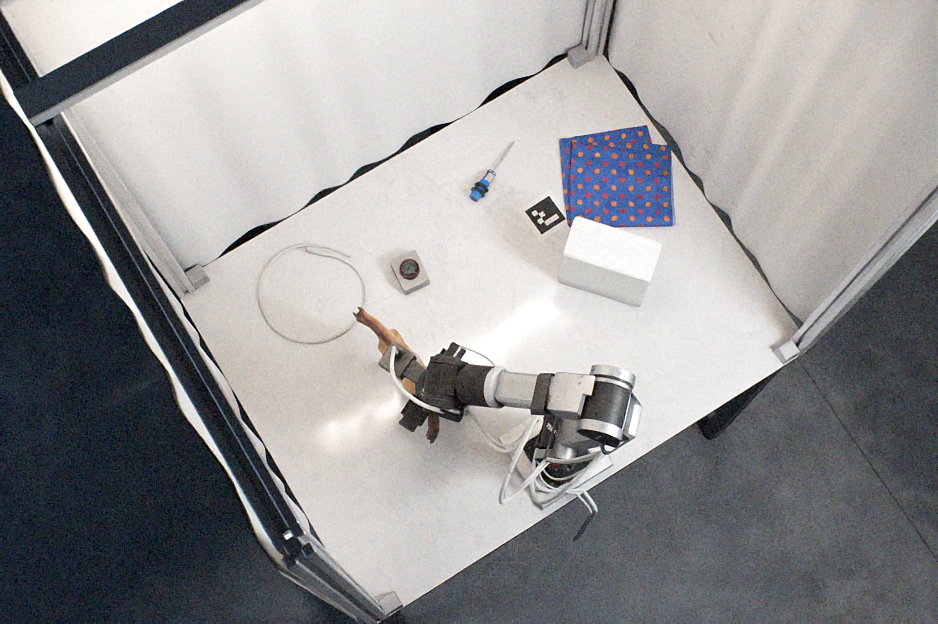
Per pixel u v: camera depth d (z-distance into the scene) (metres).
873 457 2.948
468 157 2.305
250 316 2.226
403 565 2.112
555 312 2.227
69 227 3.099
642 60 2.237
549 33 2.247
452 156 2.306
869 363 3.007
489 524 2.130
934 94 1.484
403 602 2.096
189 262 2.207
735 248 2.259
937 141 1.537
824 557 2.887
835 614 2.854
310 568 1.254
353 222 2.272
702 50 2.004
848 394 2.987
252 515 1.211
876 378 2.997
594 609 2.857
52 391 2.990
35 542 2.897
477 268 2.249
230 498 2.923
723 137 2.101
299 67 1.845
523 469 2.140
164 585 2.872
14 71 1.272
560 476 2.061
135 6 1.518
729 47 1.896
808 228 1.976
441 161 2.303
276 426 2.174
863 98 1.636
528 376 1.792
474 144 2.312
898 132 1.595
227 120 1.866
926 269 3.069
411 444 2.166
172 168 1.897
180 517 2.912
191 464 2.944
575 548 2.893
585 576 2.876
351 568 2.111
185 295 2.236
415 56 2.042
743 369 2.200
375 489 2.145
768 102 1.881
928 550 2.891
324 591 1.399
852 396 2.986
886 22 1.503
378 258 2.254
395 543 2.122
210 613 2.855
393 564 2.112
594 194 2.277
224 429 1.182
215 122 1.861
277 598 2.864
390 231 2.267
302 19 1.741
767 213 2.099
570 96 2.337
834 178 1.815
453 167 2.300
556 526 2.906
